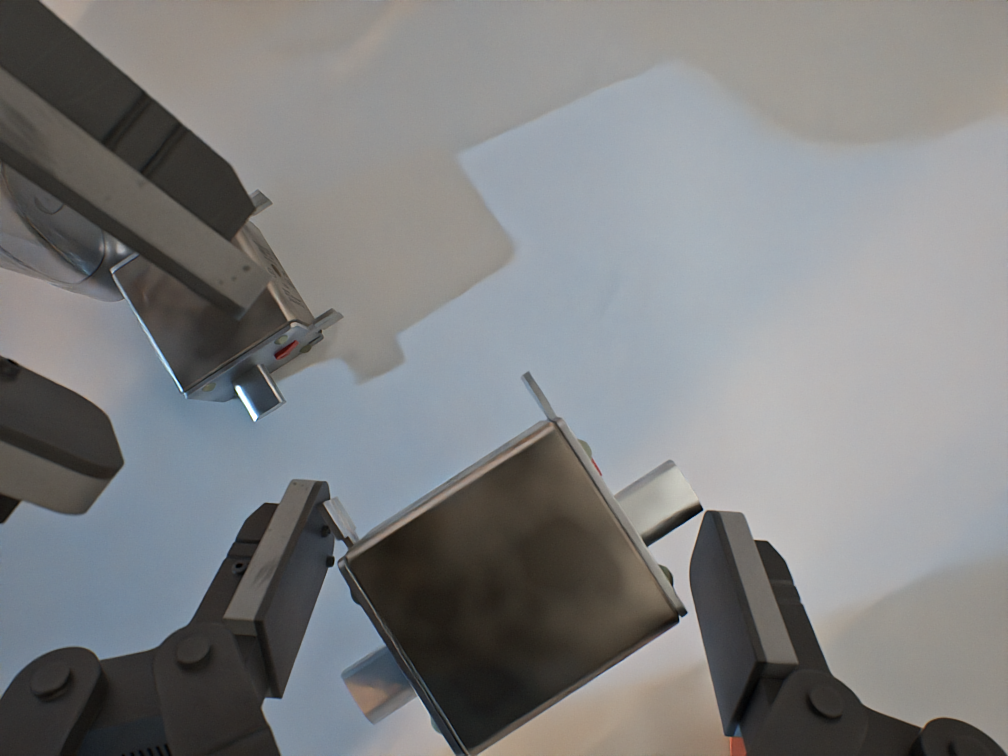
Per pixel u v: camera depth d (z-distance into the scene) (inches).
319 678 9.05
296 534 4.79
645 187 9.22
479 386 9.18
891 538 8.73
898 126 9.08
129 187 2.52
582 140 9.32
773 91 9.21
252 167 9.58
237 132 9.62
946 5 9.15
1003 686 8.53
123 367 9.49
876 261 8.98
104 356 9.52
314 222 9.47
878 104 9.11
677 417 9.00
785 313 9.00
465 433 9.15
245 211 2.95
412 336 9.28
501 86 9.44
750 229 9.10
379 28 9.60
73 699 3.62
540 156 9.34
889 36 9.16
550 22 9.46
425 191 9.40
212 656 3.89
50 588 9.35
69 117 2.46
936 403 8.81
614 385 9.07
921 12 9.16
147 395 9.45
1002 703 8.52
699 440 8.96
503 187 9.34
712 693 8.74
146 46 9.79
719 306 9.06
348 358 9.31
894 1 9.19
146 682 3.94
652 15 9.38
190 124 9.67
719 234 9.12
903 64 9.13
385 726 8.95
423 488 9.13
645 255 9.16
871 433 8.83
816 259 9.02
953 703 8.55
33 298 9.64
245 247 8.31
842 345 8.93
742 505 8.87
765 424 8.92
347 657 9.04
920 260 8.94
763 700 4.09
